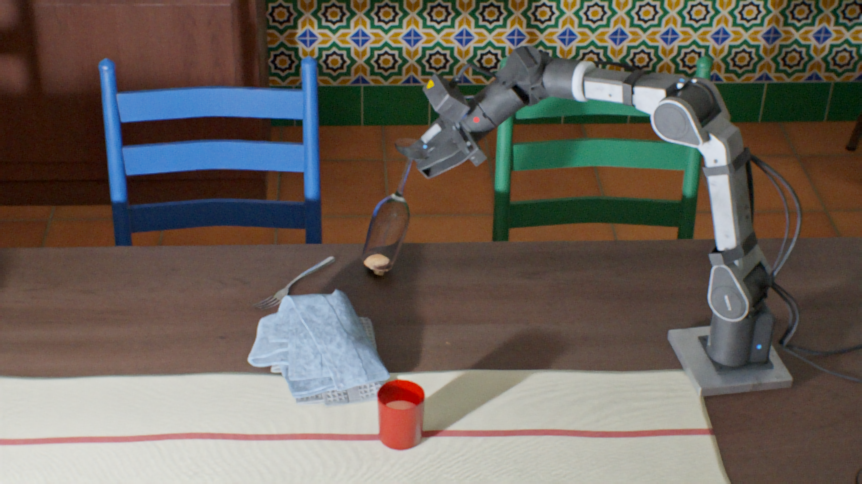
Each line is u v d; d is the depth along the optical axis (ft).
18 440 6.658
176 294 7.626
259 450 6.634
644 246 8.099
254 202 9.017
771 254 8.060
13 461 6.541
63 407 6.854
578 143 8.955
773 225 12.862
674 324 7.503
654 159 9.015
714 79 14.122
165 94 8.649
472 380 7.084
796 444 6.754
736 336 7.011
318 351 7.049
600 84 6.825
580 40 13.803
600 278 7.832
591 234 12.679
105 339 7.295
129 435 6.701
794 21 13.817
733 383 7.019
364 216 12.840
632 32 13.786
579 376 7.128
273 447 6.653
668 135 6.641
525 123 14.274
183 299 7.591
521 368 7.174
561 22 13.685
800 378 7.159
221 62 12.077
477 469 6.561
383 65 13.836
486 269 7.879
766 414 6.926
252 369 7.122
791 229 12.815
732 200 6.687
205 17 11.841
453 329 7.426
